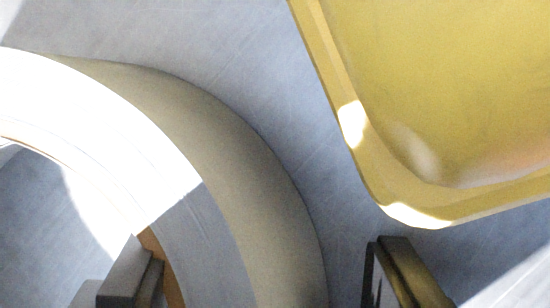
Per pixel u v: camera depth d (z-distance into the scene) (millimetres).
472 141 79
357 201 159
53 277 179
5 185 181
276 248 134
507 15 71
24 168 179
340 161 159
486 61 73
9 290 182
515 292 151
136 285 106
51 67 125
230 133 148
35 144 126
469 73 73
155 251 122
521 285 151
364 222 159
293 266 140
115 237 174
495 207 117
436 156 82
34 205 179
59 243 178
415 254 131
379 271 129
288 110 161
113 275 110
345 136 124
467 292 154
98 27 172
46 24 175
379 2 72
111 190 123
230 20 163
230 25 164
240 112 164
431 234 155
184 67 167
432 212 119
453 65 73
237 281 119
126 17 170
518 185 115
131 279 109
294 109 161
